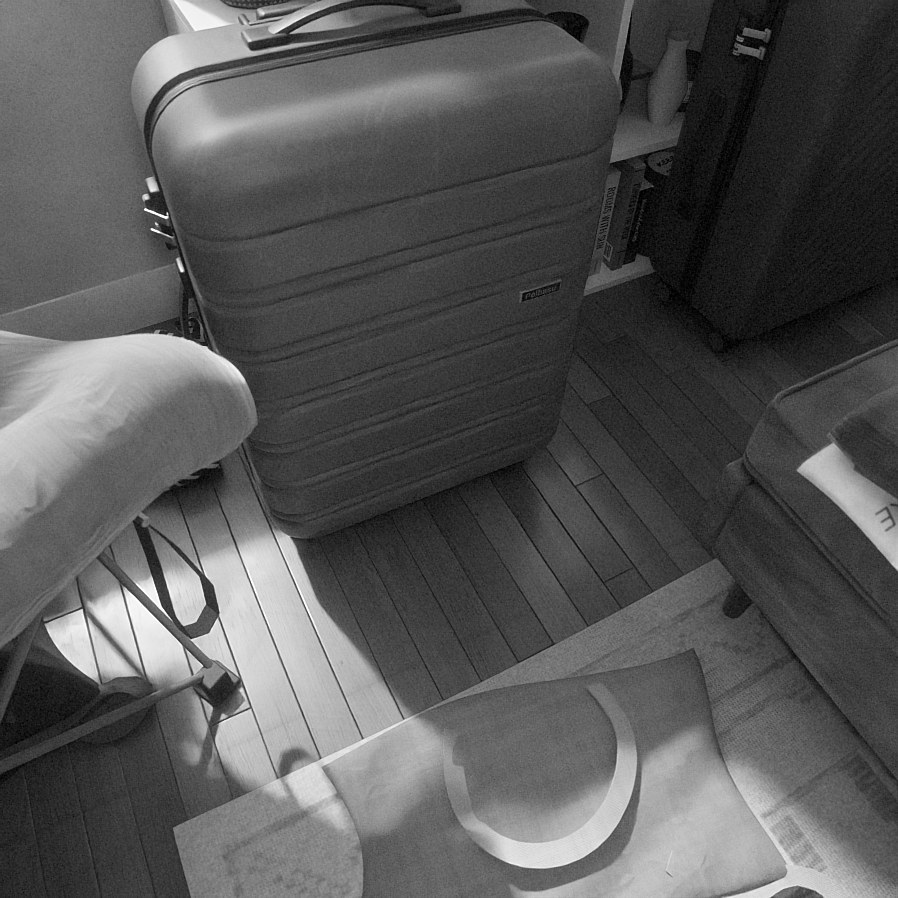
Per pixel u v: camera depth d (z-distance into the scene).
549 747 0.871
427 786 0.850
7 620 0.507
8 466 0.504
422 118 0.634
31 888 0.826
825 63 0.920
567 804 0.843
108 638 1.020
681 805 0.857
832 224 1.139
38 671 0.926
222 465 1.208
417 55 0.672
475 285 0.790
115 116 1.120
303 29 0.706
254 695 0.975
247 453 0.966
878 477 0.624
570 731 0.886
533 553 1.116
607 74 0.694
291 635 1.029
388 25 0.713
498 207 0.724
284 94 0.623
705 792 0.869
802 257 1.168
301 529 0.992
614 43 1.085
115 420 0.519
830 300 1.328
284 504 0.946
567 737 0.882
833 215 1.123
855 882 0.837
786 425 0.722
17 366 0.582
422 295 0.767
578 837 0.803
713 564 1.100
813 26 0.913
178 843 0.855
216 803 0.891
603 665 1.001
